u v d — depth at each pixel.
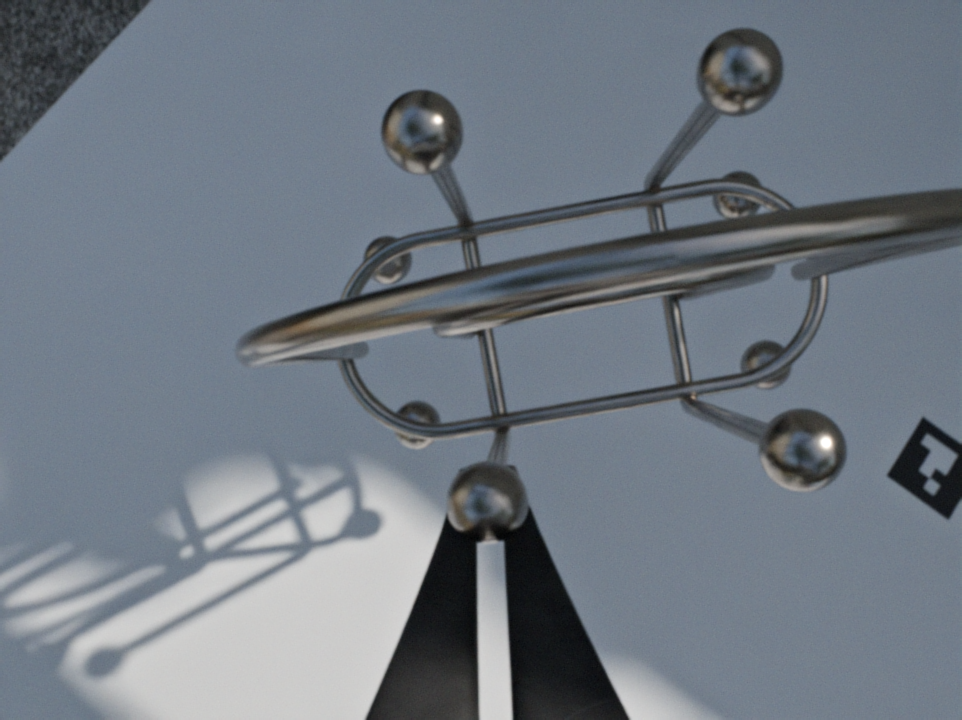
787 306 0.464
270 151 0.479
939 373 0.458
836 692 0.420
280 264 0.465
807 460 0.150
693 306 0.463
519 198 0.476
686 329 0.460
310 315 0.111
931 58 0.501
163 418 0.445
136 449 0.441
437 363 0.454
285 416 0.446
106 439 0.442
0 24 1.471
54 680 0.415
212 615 0.423
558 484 0.441
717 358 0.457
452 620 0.152
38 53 1.459
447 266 0.466
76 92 0.486
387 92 0.489
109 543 0.430
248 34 0.496
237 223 0.470
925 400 0.454
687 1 0.506
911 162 0.485
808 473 0.151
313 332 0.110
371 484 0.439
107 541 0.430
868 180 0.482
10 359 0.450
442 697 0.138
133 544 0.430
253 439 0.443
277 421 0.446
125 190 0.473
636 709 0.417
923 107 0.493
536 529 0.172
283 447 0.443
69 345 0.453
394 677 0.142
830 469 0.150
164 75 0.489
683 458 0.445
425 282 0.099
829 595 0.431
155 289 0.460
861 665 0.423
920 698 0.420
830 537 0.437
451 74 0.492
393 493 0.438
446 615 0.153
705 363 0.456
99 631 0.421
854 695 0.420
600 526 0.437
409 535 0.434
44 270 0.462
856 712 0.418
